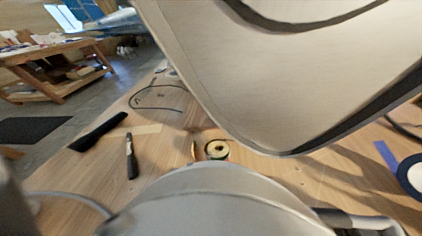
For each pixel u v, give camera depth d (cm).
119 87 257.8
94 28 297.9
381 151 21.5
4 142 158.1
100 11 345.7
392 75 8.1
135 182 21.9
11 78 341.8
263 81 9.1
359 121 11.0
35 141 153.3
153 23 6.6
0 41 326.4
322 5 5.5
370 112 10.2
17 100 226.8
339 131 12.5
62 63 273.5
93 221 18.1
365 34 6.5
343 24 6.3
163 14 6.5
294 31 6.5
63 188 22.4
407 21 6.0
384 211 15.7
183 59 8.2
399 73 7.9
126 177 22.8
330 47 7.1
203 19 6.6
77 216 18.8
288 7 5.6
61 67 252.5
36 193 21.6
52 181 23.7
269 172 20.8
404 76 8.0
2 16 330.2
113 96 228.5
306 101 10.3
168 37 7.2
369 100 9.7
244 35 7.0
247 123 13.1
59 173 24.9
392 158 20.4
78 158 27.3
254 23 6.3
